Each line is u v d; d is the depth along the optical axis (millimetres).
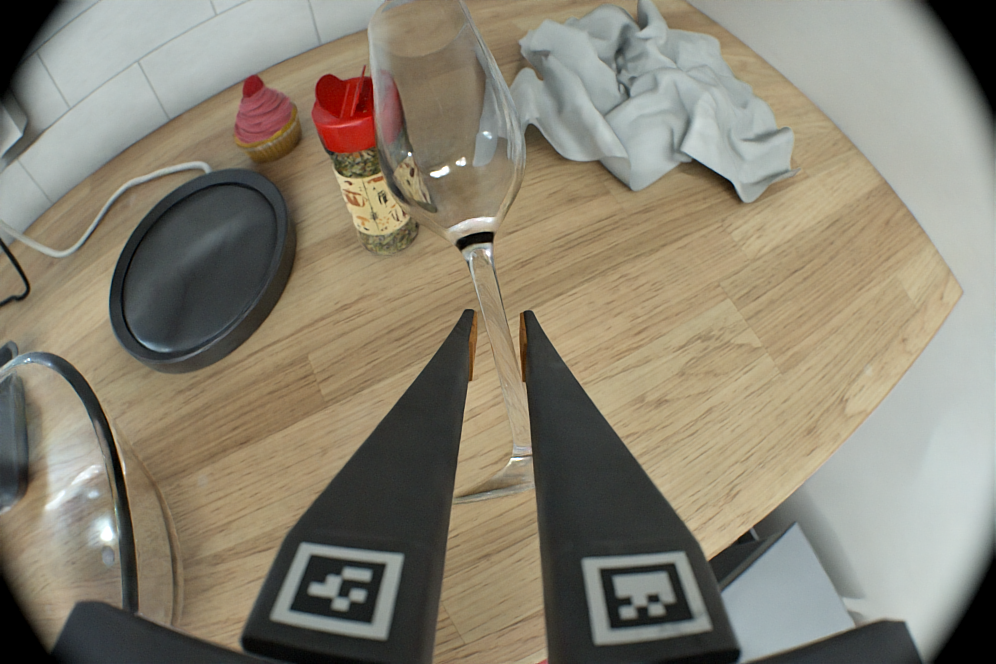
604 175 383
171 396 310
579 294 337
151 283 333
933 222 355
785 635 575
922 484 469
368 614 54
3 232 373
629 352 319
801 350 316
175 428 299
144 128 433
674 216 365
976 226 295
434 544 71
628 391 308
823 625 571
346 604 55
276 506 279
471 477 288
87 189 415
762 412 298
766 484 278
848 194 383
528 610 253
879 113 364
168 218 361
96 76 335
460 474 288
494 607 255
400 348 323
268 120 365
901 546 526
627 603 56
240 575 259
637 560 64
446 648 244
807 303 332
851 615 683
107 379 315
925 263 351
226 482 284
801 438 289
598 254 350
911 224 371
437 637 247
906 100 319
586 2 516
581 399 113
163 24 344
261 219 353
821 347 316
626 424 299
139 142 439
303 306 338
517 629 248
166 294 328
